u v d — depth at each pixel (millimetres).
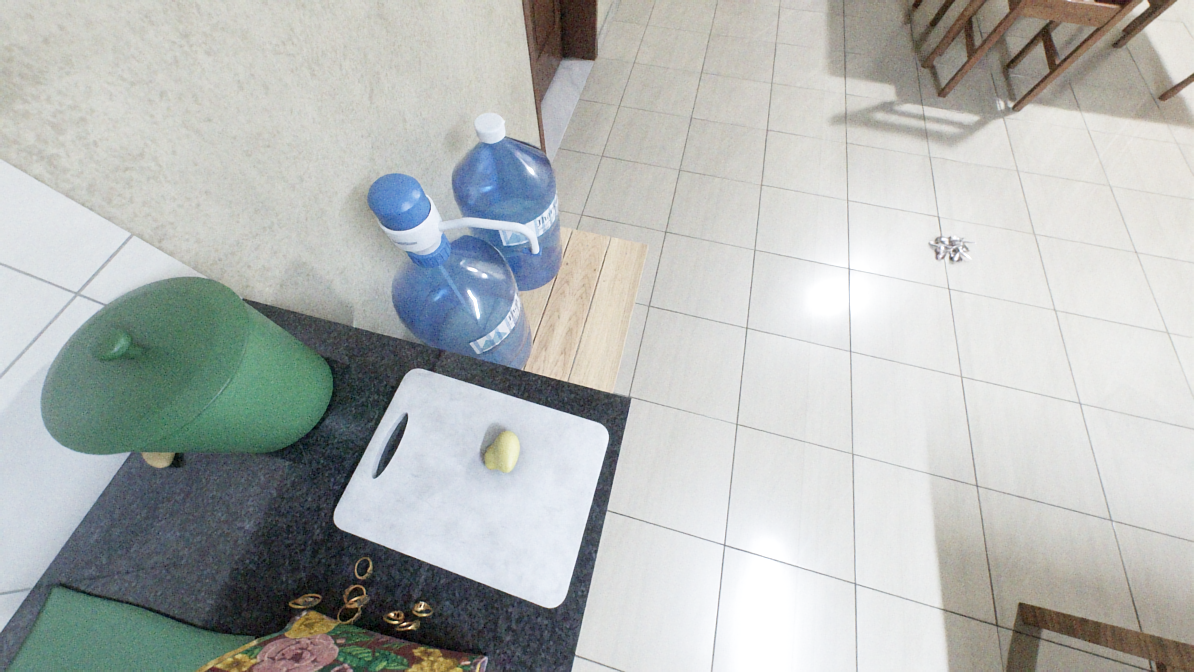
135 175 396
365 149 687
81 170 359
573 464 421
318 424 455
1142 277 1510
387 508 406
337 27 578
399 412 448
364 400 466
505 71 1139
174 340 323
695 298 1501
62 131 342
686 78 2063
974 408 1307
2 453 348
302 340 501
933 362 1377
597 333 1115
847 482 1216
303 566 394
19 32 308
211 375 314
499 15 1028
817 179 1749
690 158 1816
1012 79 2019
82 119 352
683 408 1323
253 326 351
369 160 703
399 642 355
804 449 1260
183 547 403
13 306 334
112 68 363
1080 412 1296
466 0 871
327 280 674
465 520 400
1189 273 1514
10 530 365
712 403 1329
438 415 446
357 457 439
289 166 556
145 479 432
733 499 1201
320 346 497
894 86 2010
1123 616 1063
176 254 448
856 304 1479
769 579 1111
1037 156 1787
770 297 1498
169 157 420
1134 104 1924
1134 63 2058
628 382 1364
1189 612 1064
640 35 2233
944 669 1021
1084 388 1330
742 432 1285
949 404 1314
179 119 421
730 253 1587
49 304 354
